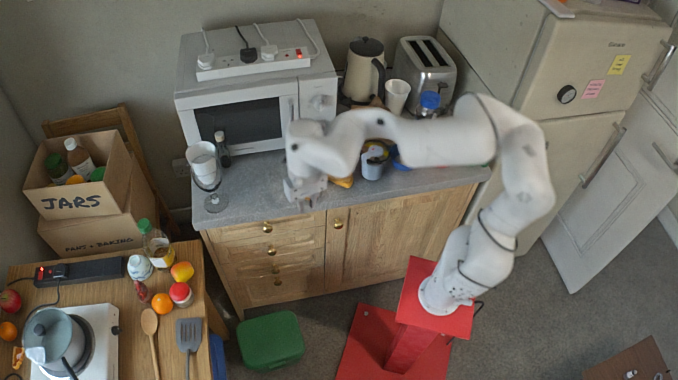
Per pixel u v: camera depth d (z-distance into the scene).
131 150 1.580
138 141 1.582
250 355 1.515
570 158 1.401
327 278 1.657
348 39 1.547
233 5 1.325
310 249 1.441
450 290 0.852
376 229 1.440
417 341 1.311
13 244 1.244
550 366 1.693
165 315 1.081
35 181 1.202
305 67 1.138
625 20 0.952
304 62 1.126
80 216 1.266
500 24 1.135
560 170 1.450
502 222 0.755
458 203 1.438
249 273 1.479
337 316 1.864
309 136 0.766
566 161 1.410
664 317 1.820
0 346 0.947
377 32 1.551
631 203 1.475
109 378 0.899
